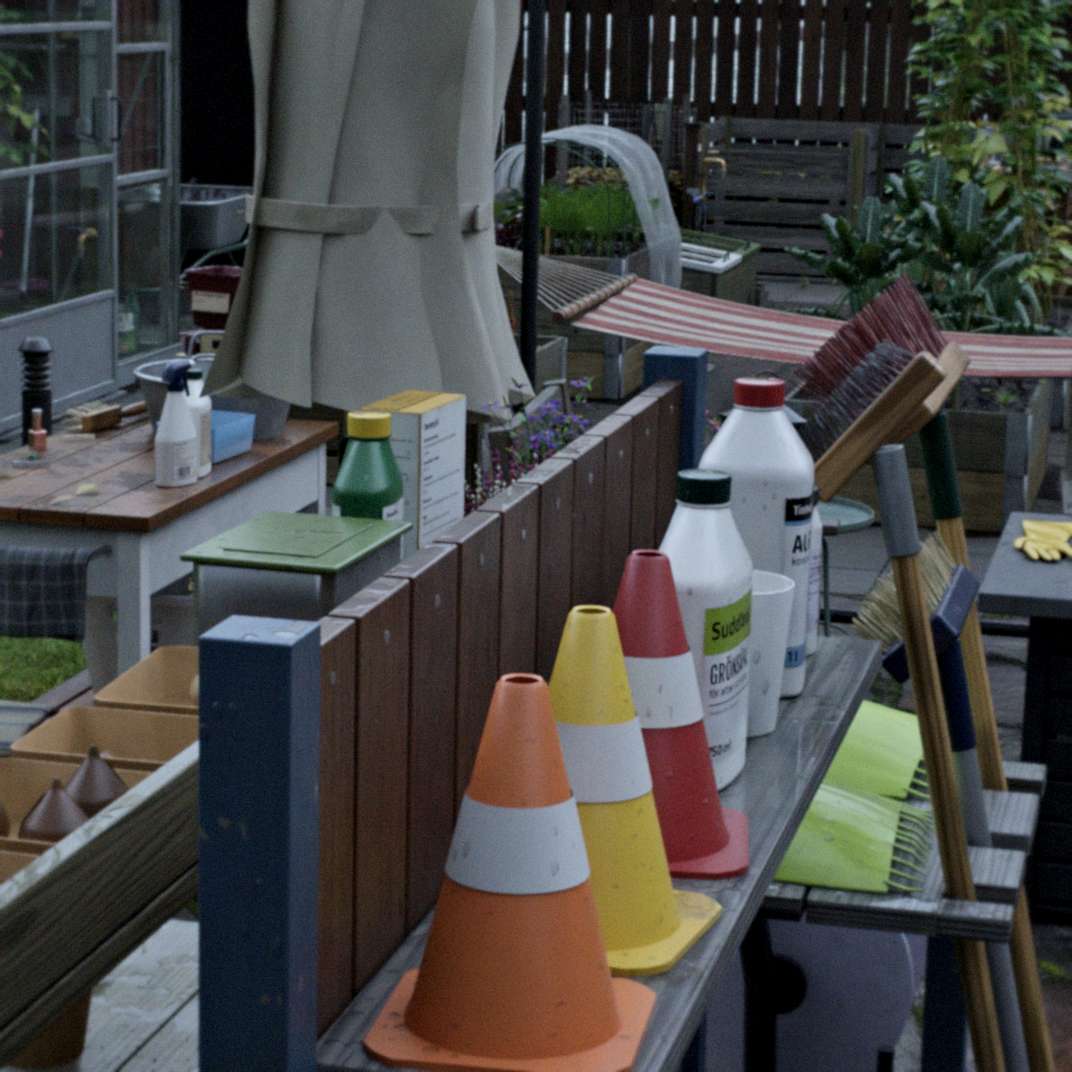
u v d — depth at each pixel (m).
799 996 3.108
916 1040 4.656
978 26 10.772
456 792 1.598
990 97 11.372
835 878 2.340
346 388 4.249
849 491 8.969
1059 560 5.311
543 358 10.008
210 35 14.616
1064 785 5.154
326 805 1.352
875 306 2.534
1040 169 13.209
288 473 5.720
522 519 1.706
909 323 2.638
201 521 5.237
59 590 4.872
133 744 1.862
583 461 1.864
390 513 2.237
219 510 5.330
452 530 1.597
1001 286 9.626
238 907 1.274
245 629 1.267
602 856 1.483
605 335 11.325
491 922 1.337
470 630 1.601
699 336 7.126
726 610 1.758
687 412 2.206
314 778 1.292
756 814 1.741
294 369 4.293
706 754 1.656
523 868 1.335
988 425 8.817
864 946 3.111
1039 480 9.619
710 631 1.751
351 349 4.249
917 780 2.618
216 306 6.110
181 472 5.181
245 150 14.672
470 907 1.342
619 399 11.377
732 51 16.769
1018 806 2.583
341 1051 1.348
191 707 1.875
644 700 1.630
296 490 5.779
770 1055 3.127
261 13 4.271
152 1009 2.460
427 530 2.358
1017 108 11.181
